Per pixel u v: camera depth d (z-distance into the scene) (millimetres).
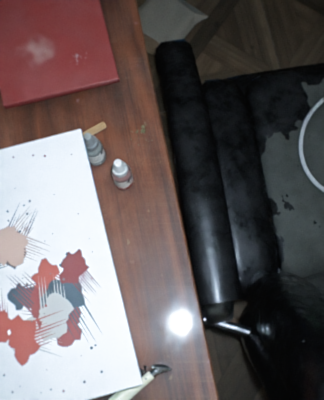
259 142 1027
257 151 1012
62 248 547
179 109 839
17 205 561
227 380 1346
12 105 660
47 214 557
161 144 665
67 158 573
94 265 542
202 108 839
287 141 1015
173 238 634
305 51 1579
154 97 682
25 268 543
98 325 526
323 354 525
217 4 1629
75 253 545
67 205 559
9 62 670
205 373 593
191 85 869
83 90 668
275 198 994
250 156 999
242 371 1351
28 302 534
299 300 663
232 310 787
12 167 572
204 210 771
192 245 768
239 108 1031
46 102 685
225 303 775
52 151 575
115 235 637
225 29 1606
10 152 576
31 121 678
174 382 592
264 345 742
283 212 984
